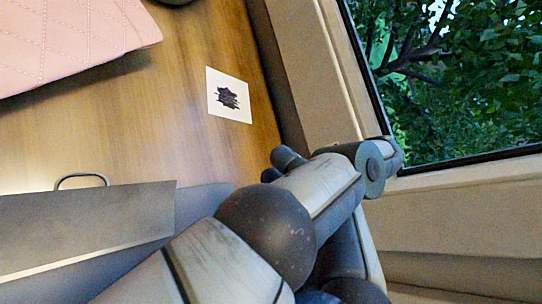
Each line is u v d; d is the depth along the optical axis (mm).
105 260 124
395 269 211
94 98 145
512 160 150
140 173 153
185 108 194
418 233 176
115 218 126
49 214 105
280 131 291
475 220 151
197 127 198
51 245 106
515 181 138
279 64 290
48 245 105
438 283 188
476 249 152
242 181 218
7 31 107
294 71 248
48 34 116
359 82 214
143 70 176
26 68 108
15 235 98
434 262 188
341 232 56
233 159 218
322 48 221
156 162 163
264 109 279
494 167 152
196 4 243
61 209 108
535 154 148
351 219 61
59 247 108
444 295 176
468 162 174
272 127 280
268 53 302
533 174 133
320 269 51
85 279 116
